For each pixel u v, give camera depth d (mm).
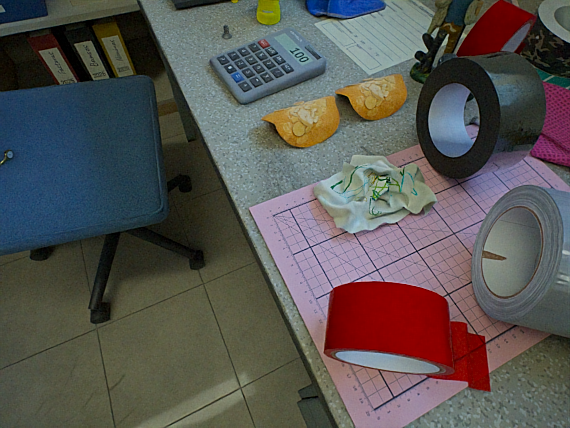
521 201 278
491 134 304
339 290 249
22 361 937
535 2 609
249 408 902
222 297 1051
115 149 746
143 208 679
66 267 1079
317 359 288
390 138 424
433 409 273
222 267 1101
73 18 991
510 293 292
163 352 963
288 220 353
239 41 514
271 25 539
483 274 308
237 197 369
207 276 1084
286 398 917
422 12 577
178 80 463
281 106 445
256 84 441
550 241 235
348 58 504
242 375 941
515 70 298
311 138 406
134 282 1063
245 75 451
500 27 411
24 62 1423
